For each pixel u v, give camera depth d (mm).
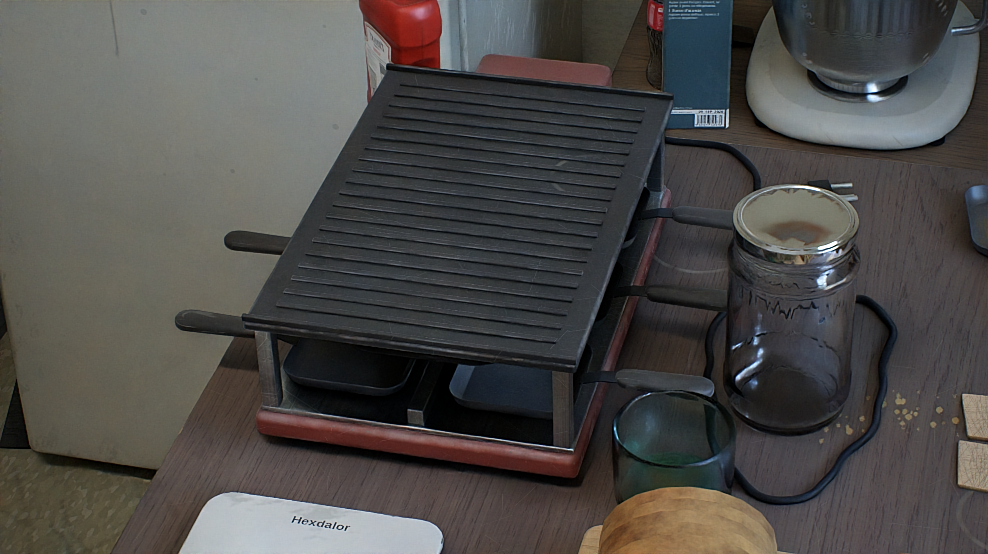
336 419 1600
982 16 2411
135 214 2472
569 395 1535
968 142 2446
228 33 2304
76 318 2582
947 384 1665
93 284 2546
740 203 1576
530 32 2600
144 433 2660
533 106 1776
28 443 2800
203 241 2469
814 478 1584
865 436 1611
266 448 1629
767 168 1907
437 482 1593
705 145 1933
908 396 1655
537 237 1634
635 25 2675
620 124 1755
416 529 1527
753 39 2633
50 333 2606
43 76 2395
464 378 1625
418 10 1814
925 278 1773
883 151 2437
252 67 2321
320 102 2324
